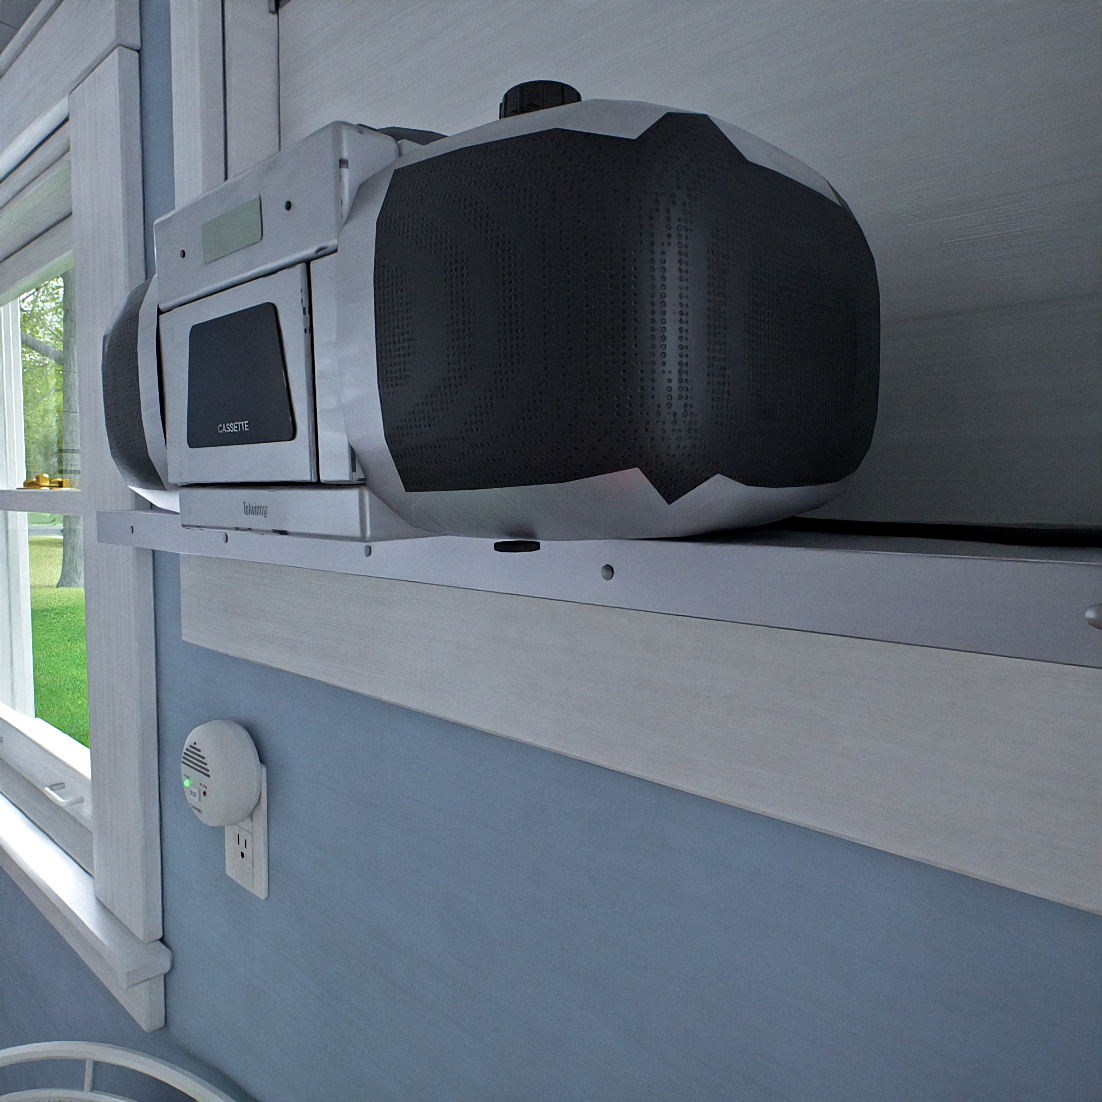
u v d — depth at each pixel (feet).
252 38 2.206
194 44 2.185
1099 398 0.998
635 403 0.728
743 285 0.777
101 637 2.881
